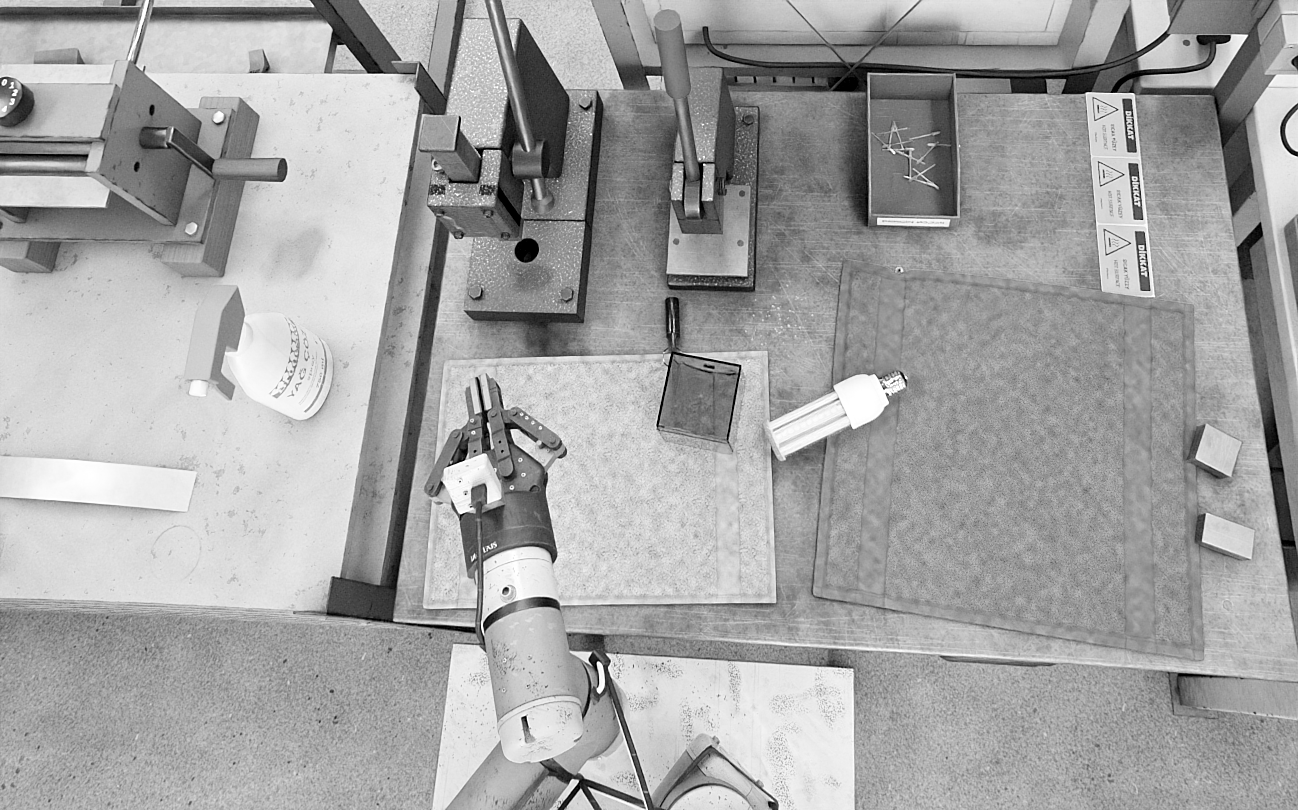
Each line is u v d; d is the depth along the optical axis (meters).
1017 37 1.562
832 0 1.503
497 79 1.273
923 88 1.510
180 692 2.118
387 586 1.555
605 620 1.320
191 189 1.459
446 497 1.109
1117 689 1.978
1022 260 1.442
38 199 1.341
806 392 1.402
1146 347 1.382
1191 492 1.312
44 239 1.453
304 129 1.559
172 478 1.378
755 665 1.340
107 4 2.692
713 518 1.349
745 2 1.520
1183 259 1.424
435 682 2.083
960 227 1.467
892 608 1.293
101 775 2.080
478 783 1.022
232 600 1.321
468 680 1.363
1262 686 1.580
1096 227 1.450
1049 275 1.431
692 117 1.324
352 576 1.442
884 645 1.283
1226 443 1.309
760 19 1.558
